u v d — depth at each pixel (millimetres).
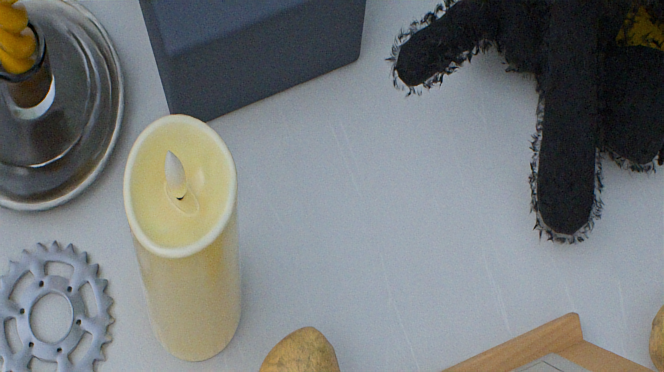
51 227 683
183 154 566
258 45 657
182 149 566
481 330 683
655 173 713
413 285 687
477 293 688
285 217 693
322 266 687
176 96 664
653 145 676
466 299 687
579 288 693
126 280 678
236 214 566
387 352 677
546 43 686
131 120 701
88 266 674
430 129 711
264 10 639
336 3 655
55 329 669
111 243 683
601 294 693
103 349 668
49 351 662
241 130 704
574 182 663
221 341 659
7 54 636
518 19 680
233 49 649
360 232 693
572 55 630
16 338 667
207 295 595
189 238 554
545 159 666
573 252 698
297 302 681
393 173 703
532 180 688
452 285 689
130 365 667
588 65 638
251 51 658
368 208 697
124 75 708
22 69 643
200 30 634
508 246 696
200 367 669
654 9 712
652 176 712
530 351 665
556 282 693
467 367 658
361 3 665
